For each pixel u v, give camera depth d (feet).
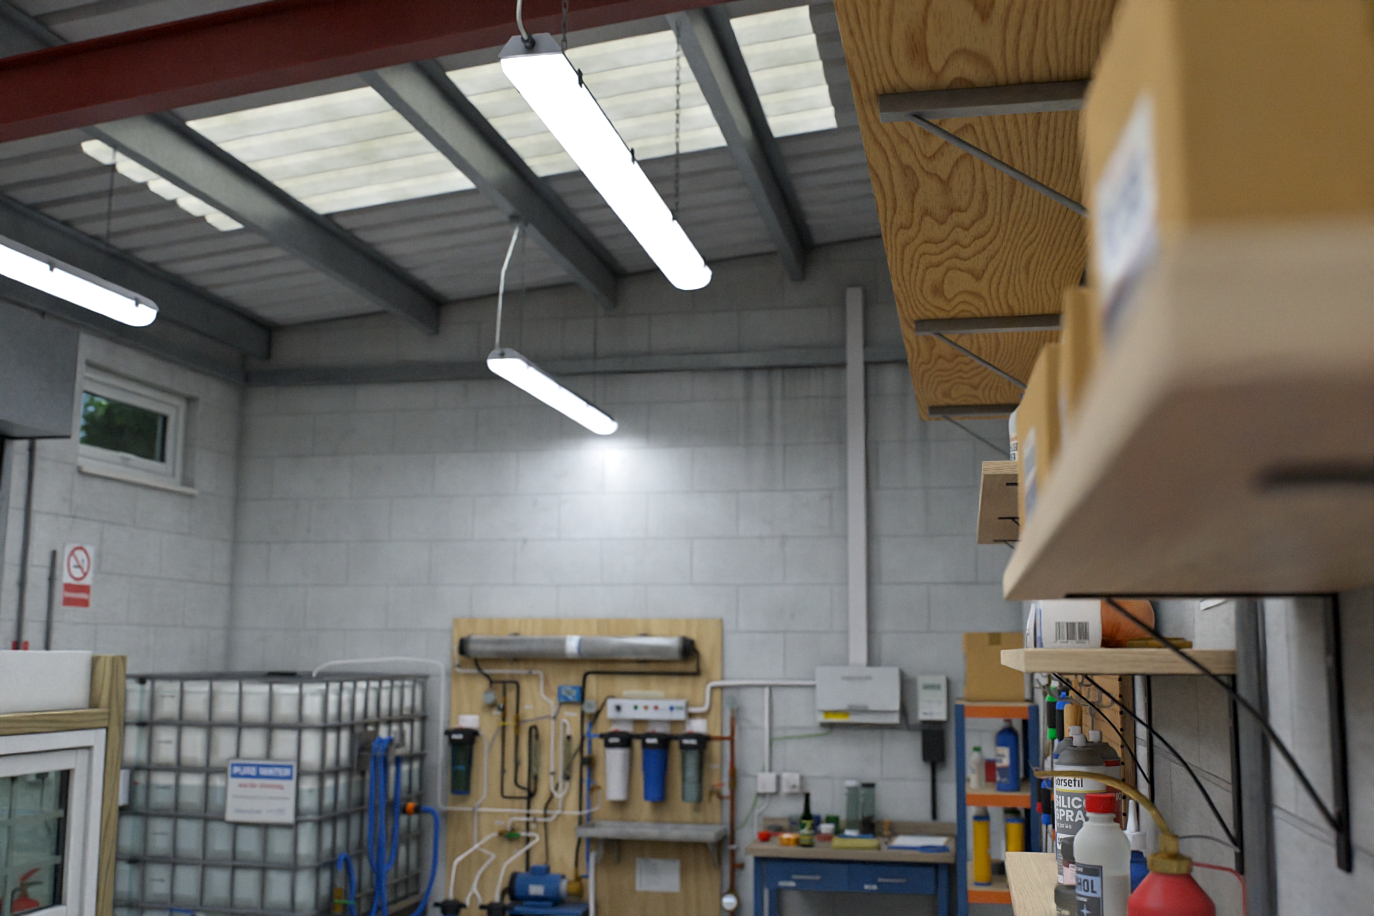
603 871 20.527
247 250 19.207
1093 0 4.368
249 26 11.610
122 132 13.987
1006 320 8.505
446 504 21.984
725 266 21.603
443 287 21.756
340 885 17.728
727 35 13.991
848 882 18.271
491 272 21.239
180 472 21.531
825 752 20.168
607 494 21.450
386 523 22.152
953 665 19.972
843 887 18.273
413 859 20.639
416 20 11.279
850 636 20.175
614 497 21.419
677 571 21.035
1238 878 3.868
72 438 18.548
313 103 14.813
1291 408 0.744
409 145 16.101
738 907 20.092
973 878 16.313
